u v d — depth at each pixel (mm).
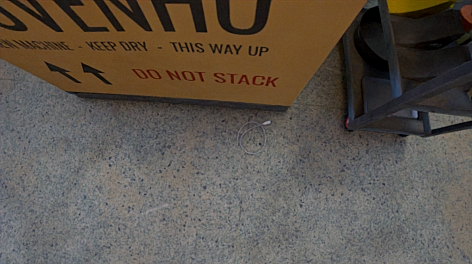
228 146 1133
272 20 484
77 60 725
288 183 1085
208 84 880
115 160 1111
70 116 1173
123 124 1161
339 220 1035
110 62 733
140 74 823
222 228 1030
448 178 1081
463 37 759
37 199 1052
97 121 1166
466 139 1139
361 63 1101
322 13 440
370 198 1060
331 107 1187
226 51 631
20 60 744
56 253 984
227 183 1086
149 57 689
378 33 1149
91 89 1023
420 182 1077
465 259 977
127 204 1054
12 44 636
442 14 686
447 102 692
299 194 1071
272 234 1022
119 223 1029
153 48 634
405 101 629
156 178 1090
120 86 963
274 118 1170
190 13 479
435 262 974
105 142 1135
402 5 772
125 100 1197
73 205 1047
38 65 780
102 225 1025
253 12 464
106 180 1084
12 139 1137
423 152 1120
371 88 1060
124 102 1194
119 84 941
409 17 781
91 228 1019
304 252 998
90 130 1152
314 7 427
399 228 1018
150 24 522
